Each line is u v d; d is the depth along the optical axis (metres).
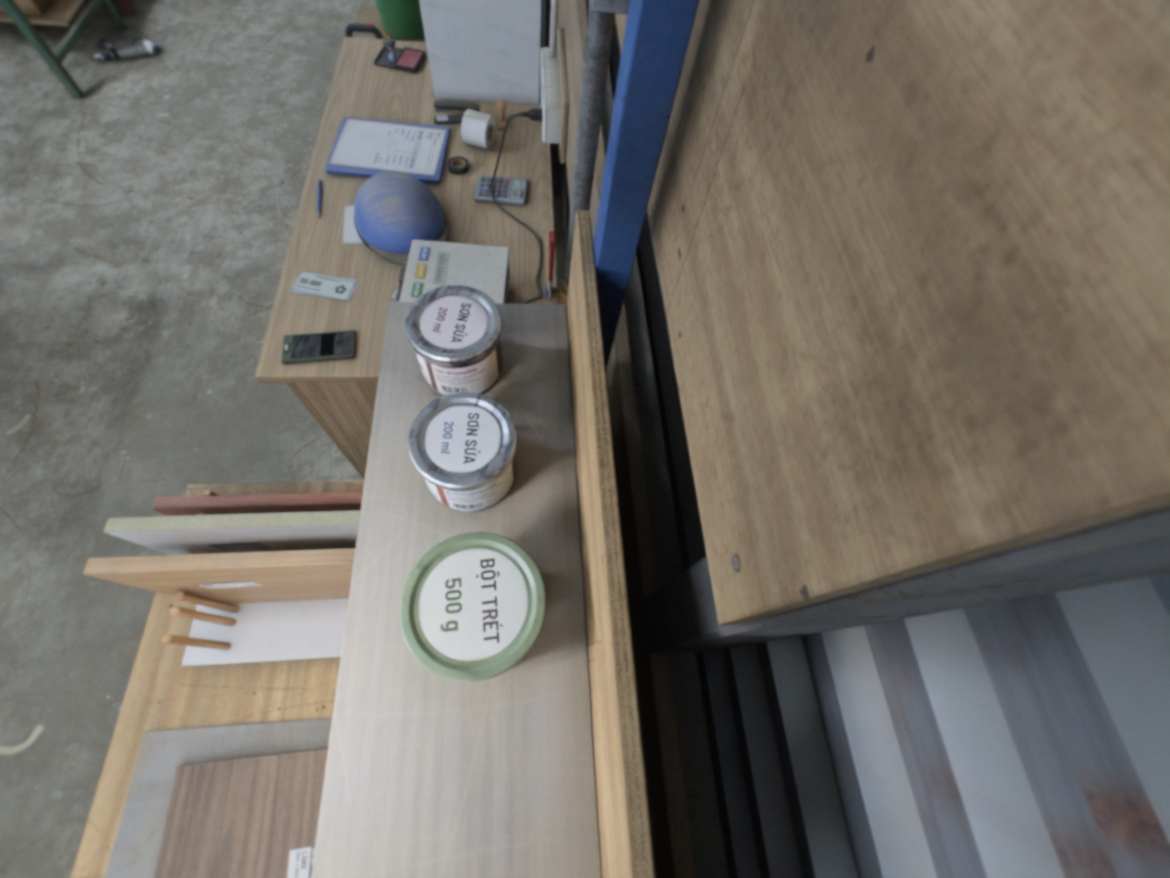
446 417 0.387
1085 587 0.183
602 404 0.345
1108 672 0.172
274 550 0.742
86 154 2.405
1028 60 0.101
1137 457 0.084
